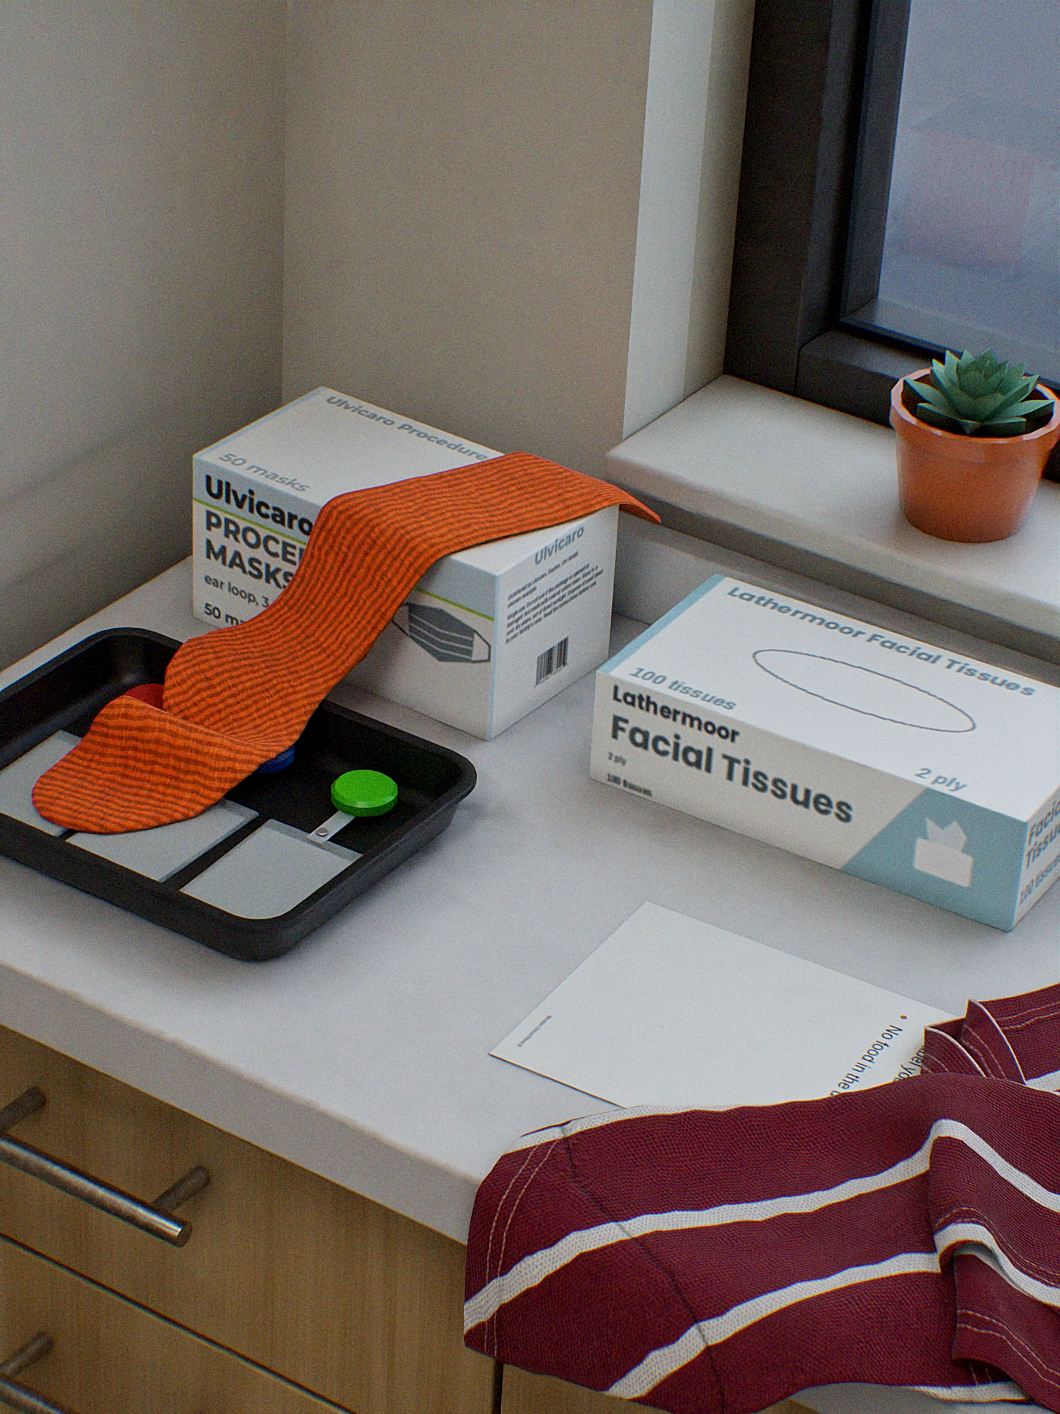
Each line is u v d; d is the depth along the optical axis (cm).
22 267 171.8
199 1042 151.8
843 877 165.0
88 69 170.9
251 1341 162.0
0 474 175.9
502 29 176.1
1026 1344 136.1
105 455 183.0
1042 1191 143.9
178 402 186.9
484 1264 143.0
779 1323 136.3
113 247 177.5
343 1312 157.3
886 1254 139.0
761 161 182.9
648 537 181.7
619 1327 139.1
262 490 175.4
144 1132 159.7
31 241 171.7
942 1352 135.8
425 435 180.4
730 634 171.3
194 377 187.4
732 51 178.9
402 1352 156.2
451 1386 155.3
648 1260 139.9
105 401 181.4
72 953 156.9
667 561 181.4
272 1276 159.0
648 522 183.1
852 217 185.7
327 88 184.0
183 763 166.0
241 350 190.3
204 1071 151.5
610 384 182.0
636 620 184.4
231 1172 157.5
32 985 155.6
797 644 170.8
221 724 170.1
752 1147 146.0
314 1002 154.7
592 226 178.2
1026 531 176.3
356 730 169.2
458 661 172.4
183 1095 153.0
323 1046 152.0
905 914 162.7
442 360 187.6
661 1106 146.7
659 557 181.6
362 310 189.2
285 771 169.6
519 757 172.5
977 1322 135.5
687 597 174.2
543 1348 141.4
